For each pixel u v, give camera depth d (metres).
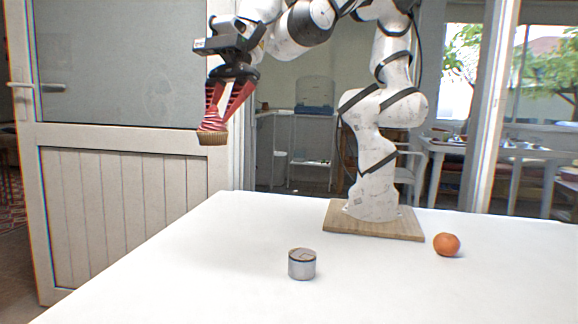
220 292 0.684
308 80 4.074
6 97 5.040
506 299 0.691
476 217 1.169
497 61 1.267
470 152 1.473
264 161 3.885
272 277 0.747
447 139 2.815
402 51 1.004
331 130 4.174
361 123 1.020
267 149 3.850
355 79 3.965
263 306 0.645
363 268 0.801
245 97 0.705
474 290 0.722
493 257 0.876
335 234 0.988
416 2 3.652
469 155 1.483
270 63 4.124
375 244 0.931
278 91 4.169
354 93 1.032
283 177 4.146
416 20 3.771
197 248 0.867
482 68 1.400
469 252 0.901
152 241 0.895
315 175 4.324
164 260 0.800
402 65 1.004
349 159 4.062
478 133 1.410
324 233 0.992
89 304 0.625
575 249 0.936
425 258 0.860
